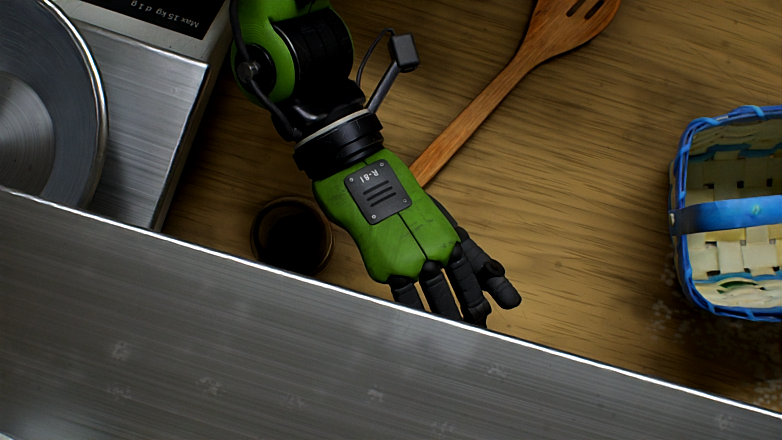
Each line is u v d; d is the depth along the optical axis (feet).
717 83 3.645
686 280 3.201
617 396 1.886
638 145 3.633
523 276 3.608
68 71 3.196
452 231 3.073
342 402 1.892
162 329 1.906
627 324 3.591
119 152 3.319
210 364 1.900
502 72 3.612
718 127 3.286
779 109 3.228
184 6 3.479
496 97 3.607
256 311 1.906
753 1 3.663
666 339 3.586
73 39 3.060
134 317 1.908
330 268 3.619
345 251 3.623
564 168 3.632
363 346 1.898
